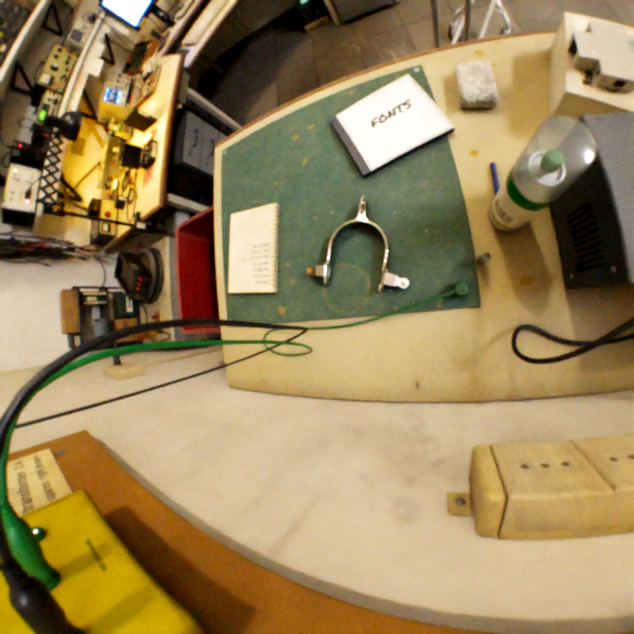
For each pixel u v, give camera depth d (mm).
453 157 248
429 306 278
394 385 304
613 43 85
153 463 187
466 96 214
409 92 252
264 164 378
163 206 812
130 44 1050
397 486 149
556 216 192
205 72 1678
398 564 86
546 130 191
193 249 645
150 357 964
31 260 774
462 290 246
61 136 654
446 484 140
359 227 312
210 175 1244
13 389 395
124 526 92
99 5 558
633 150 90
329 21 1162
